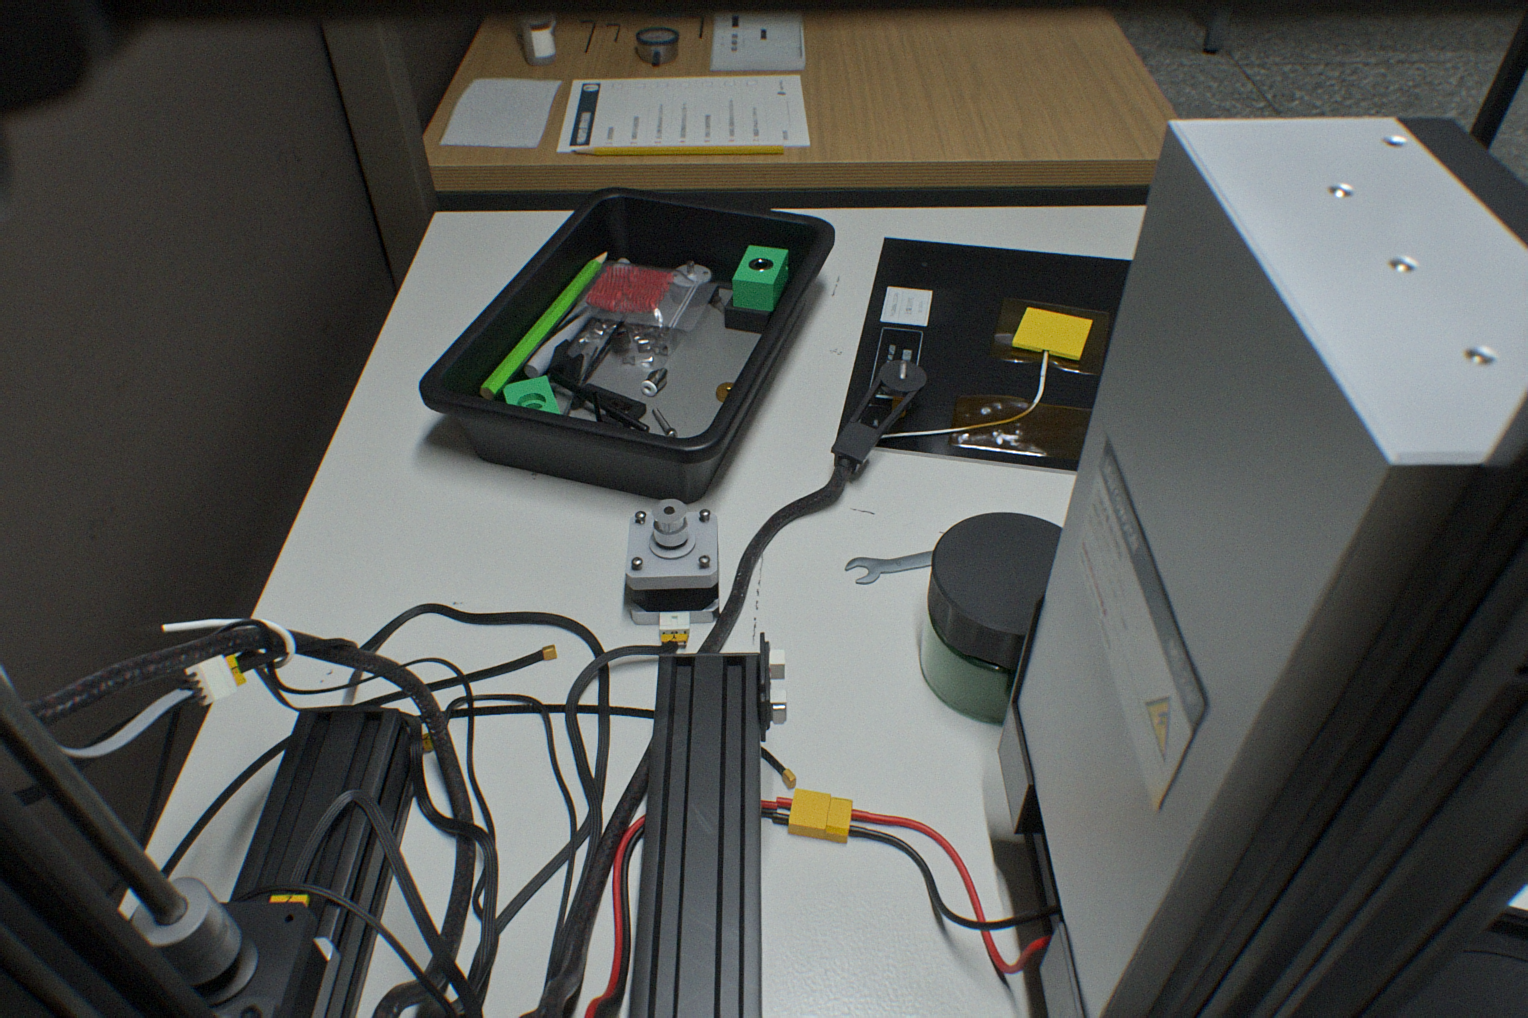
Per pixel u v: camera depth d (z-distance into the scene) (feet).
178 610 1.799
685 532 1.629
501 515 1.874
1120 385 0.882
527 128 3.002
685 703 1.349
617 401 2.035
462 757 1.516
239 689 1.605
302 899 1.192
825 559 1.790
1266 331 0.625
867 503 1.888
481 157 2.884
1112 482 0.901
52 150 1.491
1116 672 0.897
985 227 2.588
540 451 1.888
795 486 1.921
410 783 1.450
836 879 1.378
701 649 1.609
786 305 2.015
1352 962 0.727
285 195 2.209
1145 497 0.827
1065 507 1.876
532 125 3.015
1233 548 0.673
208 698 1.078
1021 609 1.423
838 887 1.370
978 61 3.336
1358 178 0.706
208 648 1.108
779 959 1.303
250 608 2.048
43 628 1.465
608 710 1.547
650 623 1.686
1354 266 0.627
